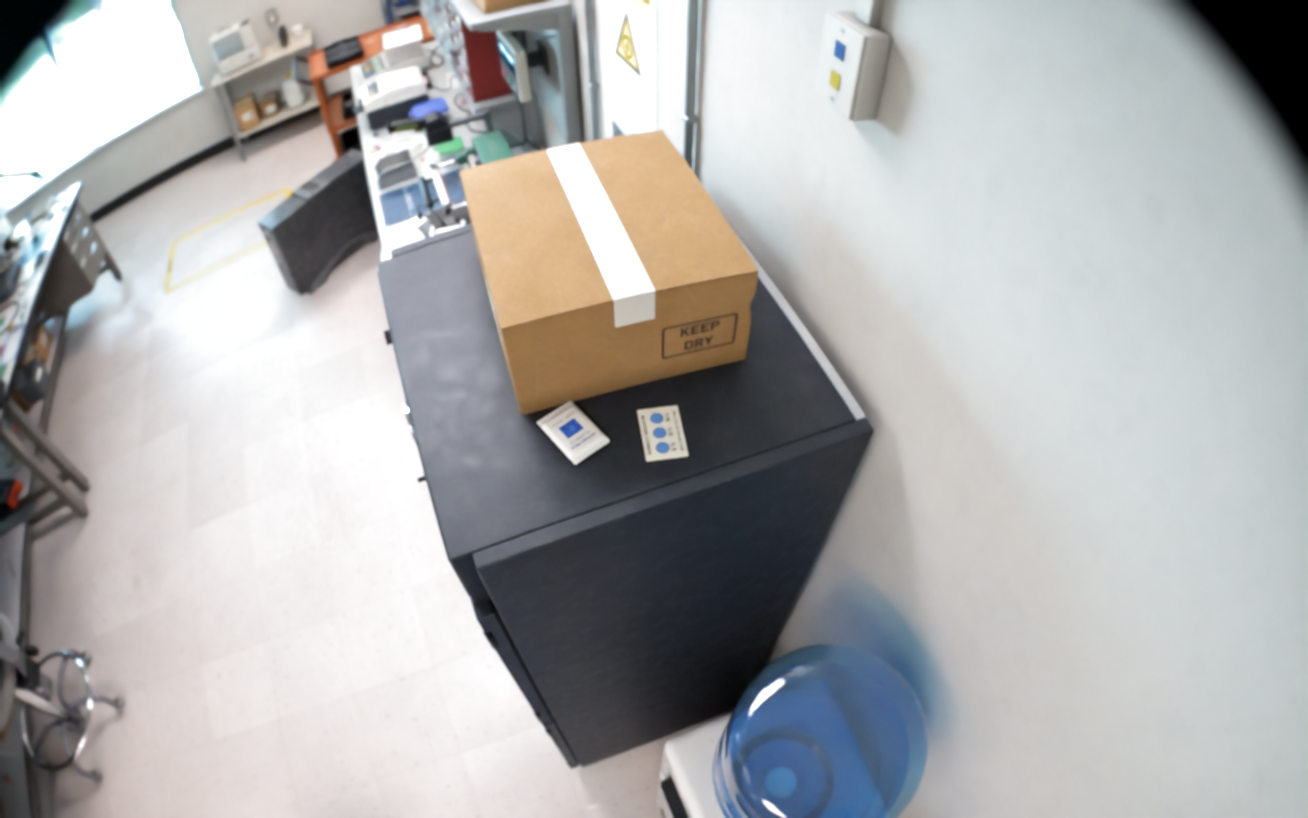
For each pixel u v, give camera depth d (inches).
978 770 36.11
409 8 116.91
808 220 34.72
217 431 109.67
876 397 35.45
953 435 29.93
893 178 26.33
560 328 30.42
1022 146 18.45
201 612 94.75
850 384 37.62
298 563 98.09
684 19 36.25
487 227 32.45
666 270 30.64
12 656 62.90
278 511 102.08
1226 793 16.96
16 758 74.98
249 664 91.20
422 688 89.87
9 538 92.69
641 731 75.33
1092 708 24.87
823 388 35.39
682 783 47.61
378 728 87.46
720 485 33.17
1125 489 20.19
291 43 132.11
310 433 108.37
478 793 83.85
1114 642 22.71
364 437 107.53
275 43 134.26
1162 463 18.02
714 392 35.31
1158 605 19.80
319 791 83.52
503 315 29.61
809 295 38.13
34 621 93.84
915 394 31.80
